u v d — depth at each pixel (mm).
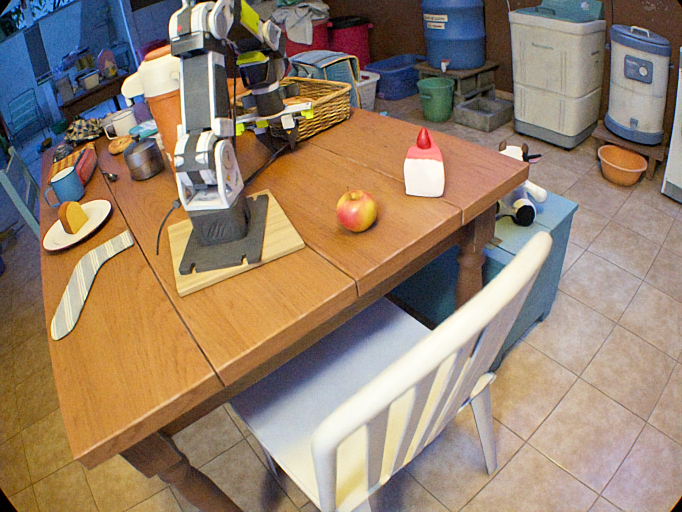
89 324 562
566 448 1006
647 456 887
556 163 2189
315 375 865
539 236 429
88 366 495
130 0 5518
